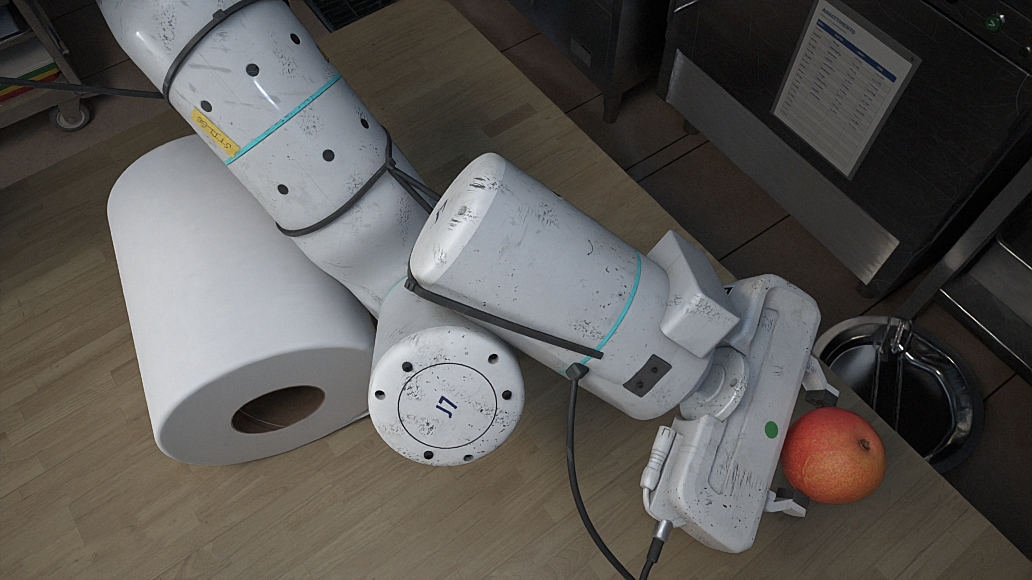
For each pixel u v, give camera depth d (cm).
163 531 68.5
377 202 52.5
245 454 68.6
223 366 56.4
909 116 133.6
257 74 48.2
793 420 73.5
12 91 194.4
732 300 56.0
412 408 47.2
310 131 49.9
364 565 66.9
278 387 61.4
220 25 46.9
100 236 85.0
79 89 51.6
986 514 157.2
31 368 76.7
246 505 69.6
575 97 217.9
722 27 162.2
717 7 160.4
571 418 47.5
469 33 101.4
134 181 66.8
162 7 45.8
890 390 159.2
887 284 161.3
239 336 57.5
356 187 51.7
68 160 90.6
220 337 57.6
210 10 46.5
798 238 192.6
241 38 47.5
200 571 66.7
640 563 66.8
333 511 69.3
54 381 76.0
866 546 67.4
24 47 196.6
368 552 67.4
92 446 72.5
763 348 55.2
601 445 72.3
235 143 49.9
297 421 67.8
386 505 69.5
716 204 198.2
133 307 63.5
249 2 47.4
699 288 45.8
